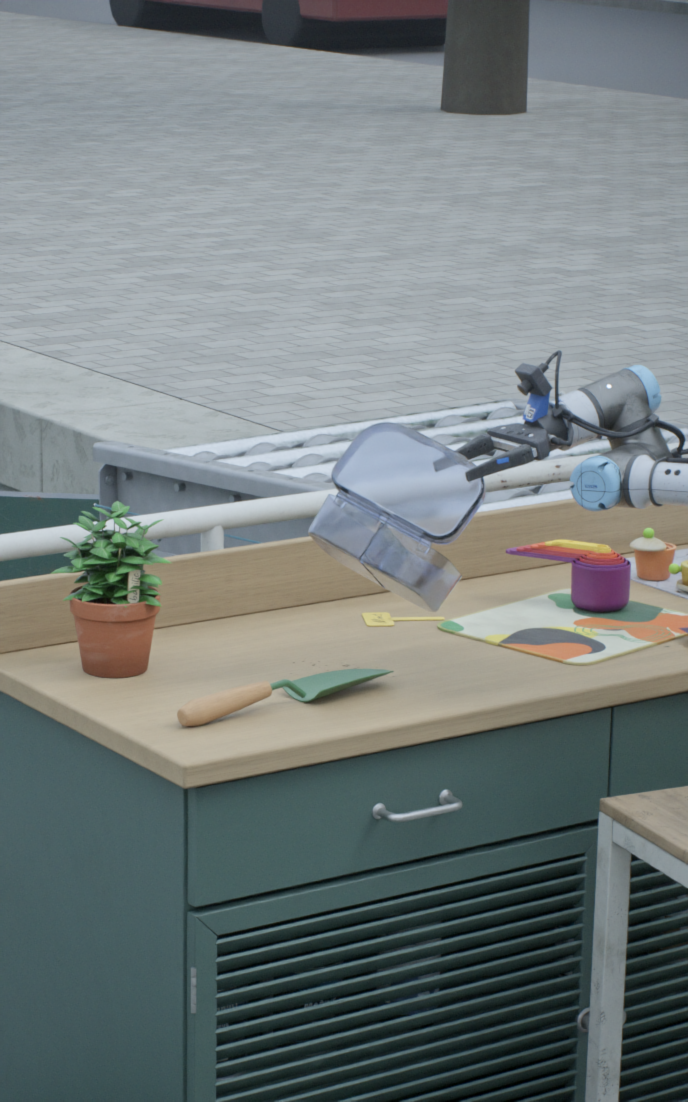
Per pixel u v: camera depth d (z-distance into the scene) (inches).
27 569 251.15
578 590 151.36
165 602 148.09
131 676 140.03
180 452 206.77
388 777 134.36
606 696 139.57
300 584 152.32
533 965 155.33
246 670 141.32
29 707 140.85
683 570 155.26
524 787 138.94
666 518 164.87
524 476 160.70
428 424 219.52
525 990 142.01
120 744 131.98
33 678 139.75
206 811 129.31
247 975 132.81
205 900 130.42
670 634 147.50
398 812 135.16
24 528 250.20
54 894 141.36
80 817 137.95
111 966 137.40
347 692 137.92
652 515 164.25
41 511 249.62
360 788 133.64
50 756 139.69
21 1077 147.35
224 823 129.99
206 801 129.18
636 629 148.36
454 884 162.95
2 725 143.58
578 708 138.79
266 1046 134.83
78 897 139.27
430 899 137.69
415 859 138.41
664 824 134.43
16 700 141.92
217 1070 133.15
